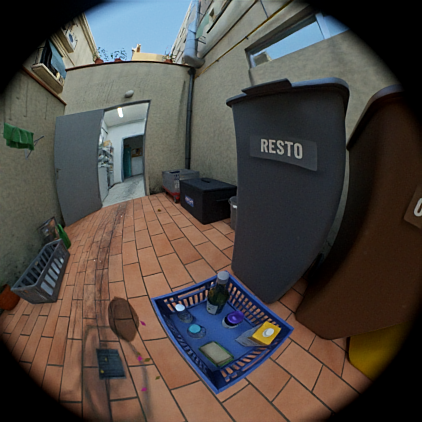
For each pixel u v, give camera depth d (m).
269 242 0.379
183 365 0.124
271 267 0.381
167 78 0.894
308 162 0.178
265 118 0.228
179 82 1.091
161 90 1.085
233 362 0.126
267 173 0.320
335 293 0.106
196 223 1.197
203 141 1.648
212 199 1.096
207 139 1.550
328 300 0.123
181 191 1.471
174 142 1.900
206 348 0.220
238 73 0.464
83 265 0.480
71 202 0.922
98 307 0.262
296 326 0.209
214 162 1.572
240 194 0.458
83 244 0.696
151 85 0.880
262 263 0.424
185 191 1.360
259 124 0.261
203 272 0.675
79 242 0.698
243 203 0.457
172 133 1.791
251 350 0.170
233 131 1.100
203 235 1.021
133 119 3.000
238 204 0.486
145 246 0.856
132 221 1.201
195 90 1.281
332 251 0.291
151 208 1.527
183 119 1.732
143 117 3.181
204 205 1.085
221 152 1.394
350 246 0.108
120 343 0.134
